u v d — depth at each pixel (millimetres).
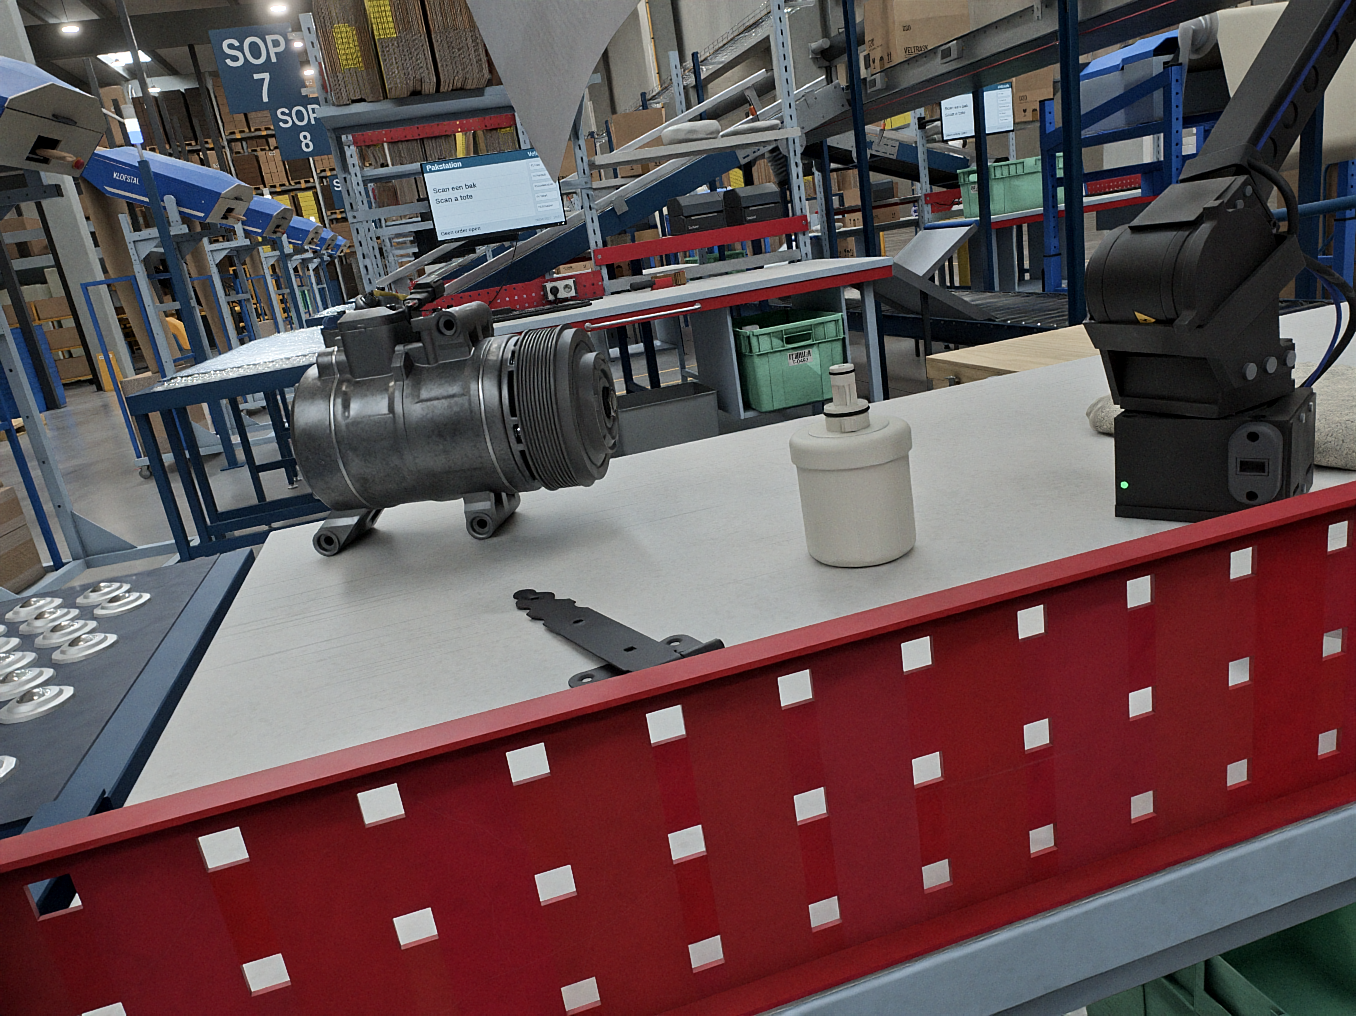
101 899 224
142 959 230
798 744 266
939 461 809
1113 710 294
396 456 757
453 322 748
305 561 818
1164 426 582
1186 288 518
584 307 3603
